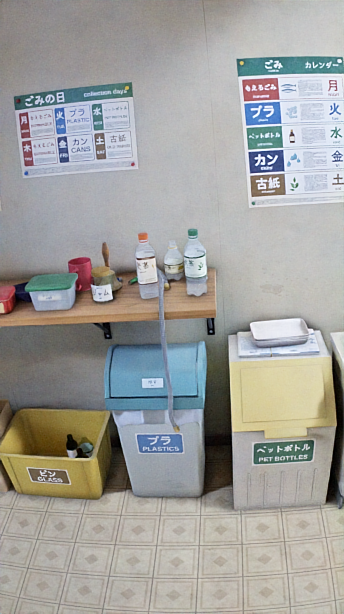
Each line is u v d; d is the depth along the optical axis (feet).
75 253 6.123
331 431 5.408
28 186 5.803
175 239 5.979
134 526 5.885
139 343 6.585
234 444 5.545
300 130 5.352
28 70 5.223
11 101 5.381
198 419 5.686
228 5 4.817
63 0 4.853
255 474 5.722
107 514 6.094
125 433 5.871
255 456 5.603
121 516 6.053
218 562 5.268
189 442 5.859
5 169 5.727
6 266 6.247
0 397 7.114
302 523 5.669
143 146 5.546
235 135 5.434
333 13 4.743
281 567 5.088
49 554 5.475
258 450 5.563
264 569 5.096
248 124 5.368
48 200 5.863
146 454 5.997
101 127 5.472
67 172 5.707
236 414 5.498
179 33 4.990
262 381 5.596
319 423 5.361
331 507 5.838
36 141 5.568
